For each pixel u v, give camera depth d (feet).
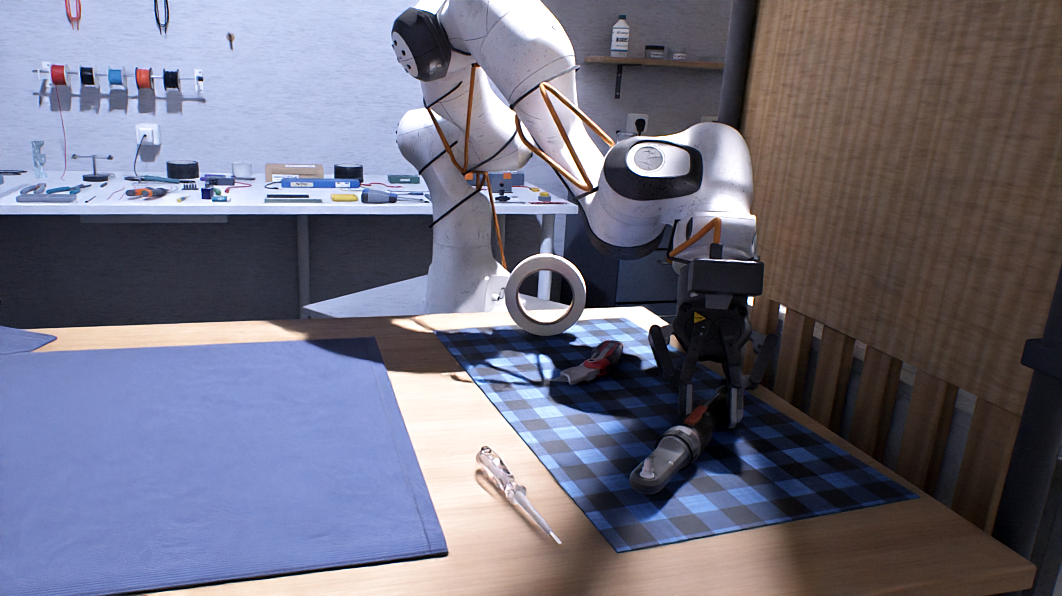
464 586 1.767
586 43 9.578
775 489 2.249
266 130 8.886
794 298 3.283
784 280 3.345
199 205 6.761
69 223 8.623
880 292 2.807
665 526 2.034
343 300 5.035
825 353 3.104
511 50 3.027
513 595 1.744
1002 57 2.309
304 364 3.010
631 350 3.367
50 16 8.021
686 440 2.279
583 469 2.312
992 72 2.342
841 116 2.975
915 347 2.659
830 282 3.063
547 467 2.314
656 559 1.901
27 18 7.974
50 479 2.109
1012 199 2.291
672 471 2.166
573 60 3.147
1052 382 2.090
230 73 8.617
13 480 2.096
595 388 2.929
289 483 2.142
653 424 2.642
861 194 2.884
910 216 2.663
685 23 9.841
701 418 2.433
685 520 2.066
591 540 1.967
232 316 9.389
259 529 1.923
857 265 2.915
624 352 3.338
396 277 9.792
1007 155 2.302
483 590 1.756
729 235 2.590
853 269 2.937
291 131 8.960
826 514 2.135
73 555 1.792
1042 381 2.109
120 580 1.713
